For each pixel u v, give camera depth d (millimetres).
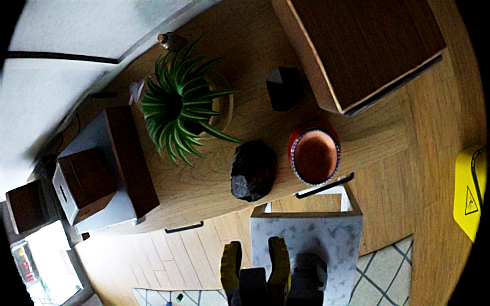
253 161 462
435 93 846
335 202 1094
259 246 723
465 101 768
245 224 1251
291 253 695
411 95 900
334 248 652
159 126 409
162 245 1458
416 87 884
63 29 312
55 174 419
